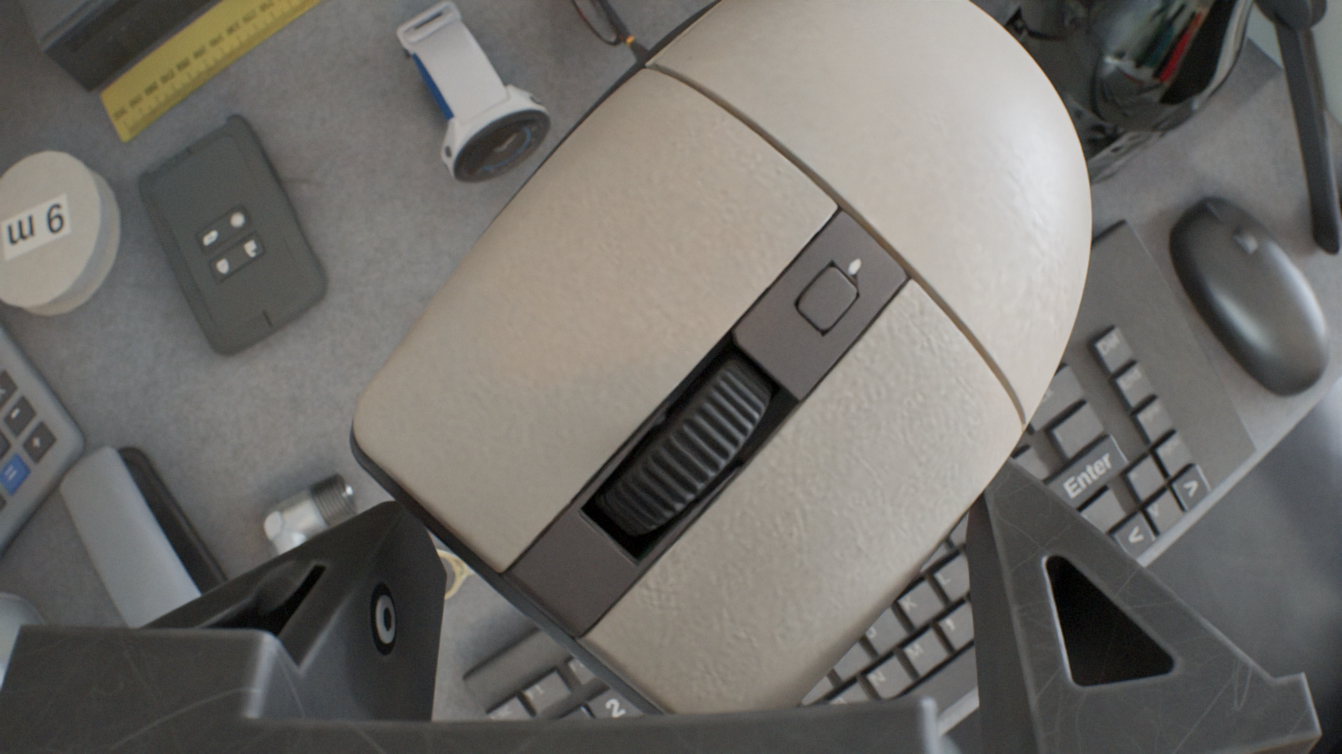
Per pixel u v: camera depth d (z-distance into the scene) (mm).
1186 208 513
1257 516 783
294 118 488
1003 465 131
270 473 470
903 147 120
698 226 114
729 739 81
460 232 487
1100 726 103
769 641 118
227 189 468
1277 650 773
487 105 427
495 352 113
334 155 487
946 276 120
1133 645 114
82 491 420
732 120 117
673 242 114
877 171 119
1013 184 126
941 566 466
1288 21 423
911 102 123
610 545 114
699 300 114
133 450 459
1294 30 423
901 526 121
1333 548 786
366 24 495
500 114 429
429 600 139
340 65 492
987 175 124
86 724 86
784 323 115
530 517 113
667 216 115
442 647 468
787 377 115
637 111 119
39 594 455
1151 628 111
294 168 485
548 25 500
